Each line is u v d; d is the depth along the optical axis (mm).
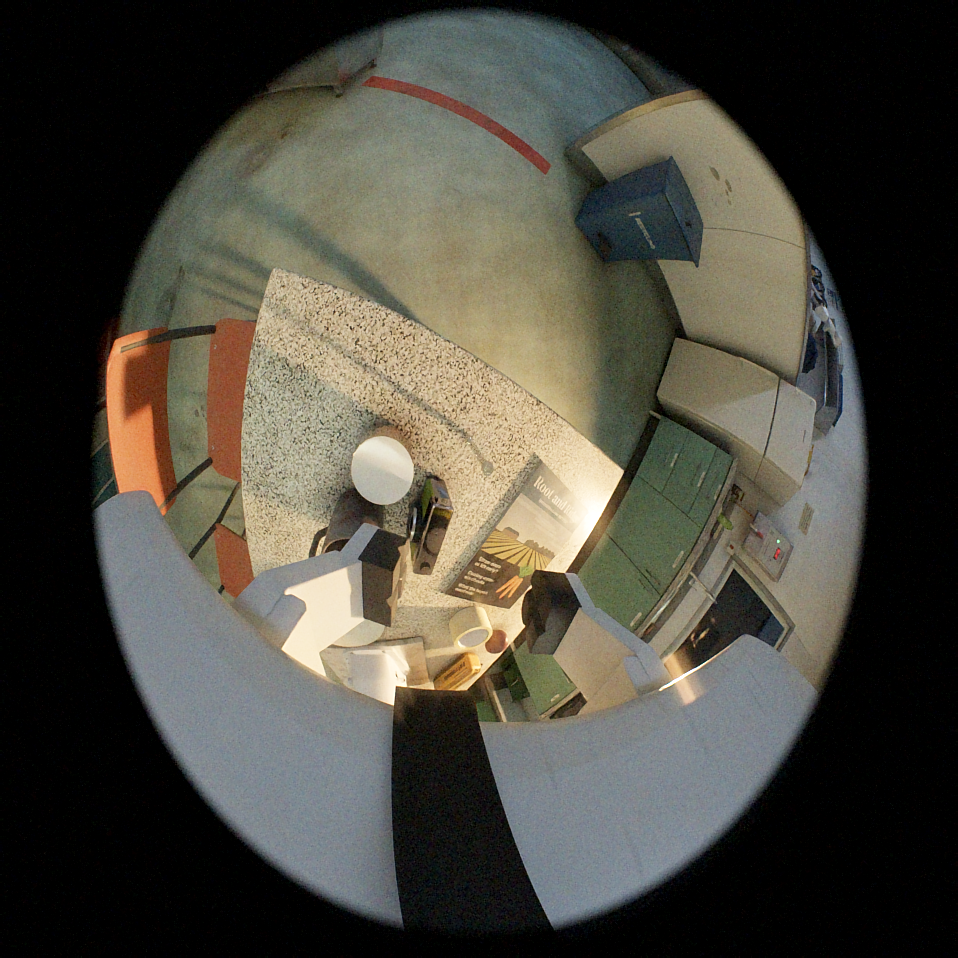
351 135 296
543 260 864
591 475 443
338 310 194
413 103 280
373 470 240
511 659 2451
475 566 422
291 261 507
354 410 248
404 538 60
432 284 785
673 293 1009
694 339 1188
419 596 415
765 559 612
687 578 1311
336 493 279
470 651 591
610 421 1437
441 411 289
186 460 507
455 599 454
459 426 306
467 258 777
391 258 681
